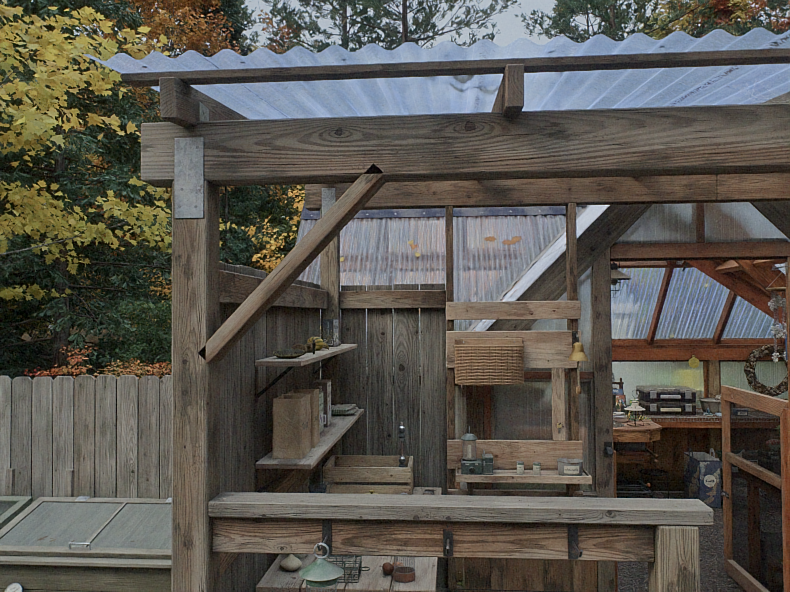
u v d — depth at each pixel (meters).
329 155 1.618
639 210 3.572
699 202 3.410
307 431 2.355
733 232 3.560
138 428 4.681
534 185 3.419
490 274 5.051
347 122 1.617
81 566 3.909
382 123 1.610
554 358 3.371
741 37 1.431
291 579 2.227
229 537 1.642
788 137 1.531
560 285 3.597
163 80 1.522
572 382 3.380
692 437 6.685
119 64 1.522
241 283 2.068
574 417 3.375
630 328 6.665
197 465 1.627
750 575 4.238
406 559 2.401
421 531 1.604
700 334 6.657
